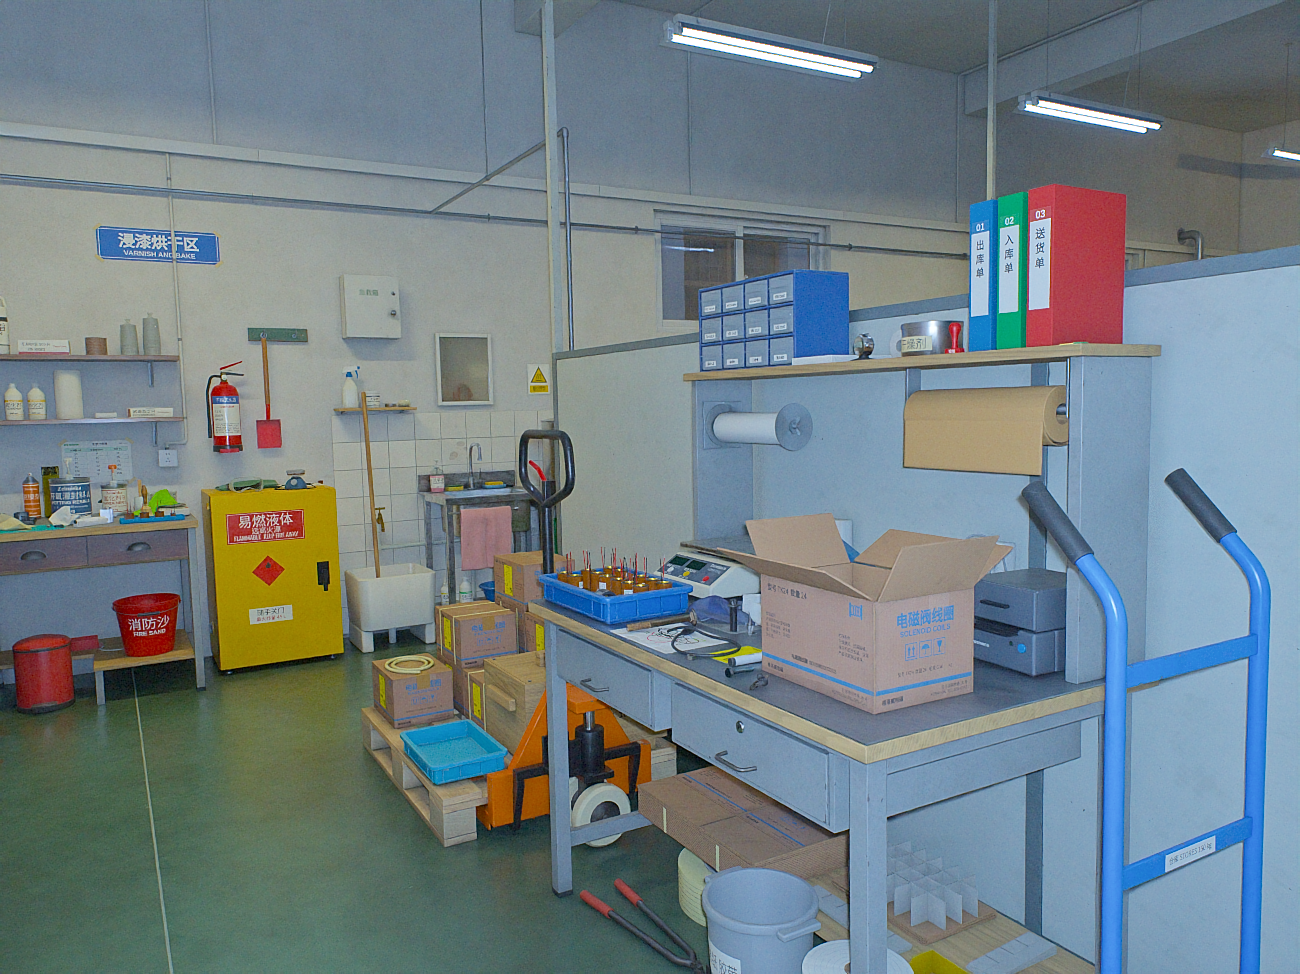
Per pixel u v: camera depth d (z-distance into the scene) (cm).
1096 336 168.2
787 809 237.2
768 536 179.3
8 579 458.0
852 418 239.6
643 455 333.6
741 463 270.4
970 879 203.5
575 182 590.4
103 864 272.7
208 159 488.8
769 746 161.8
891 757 143.7
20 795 324.3
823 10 617.6
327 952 225.5
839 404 243.4
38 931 238.2
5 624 458.6
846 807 149.8
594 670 219.5
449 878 259.3
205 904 249.0
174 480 490.4
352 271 527.6
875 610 148.7
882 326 228.5
